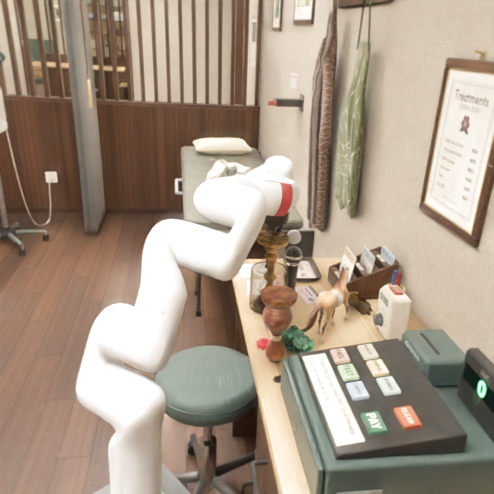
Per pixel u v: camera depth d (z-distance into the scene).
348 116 1.910
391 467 0.889
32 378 2.468
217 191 0.991
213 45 6.843
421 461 0.900
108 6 4.037
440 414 0.950
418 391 1.008
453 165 1.336
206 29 4.191
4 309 3.033
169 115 4.383
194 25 4.168
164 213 4.703
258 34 4.262
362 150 2.012
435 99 1.451
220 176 2.855
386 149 1.783
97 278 3.442
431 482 0.913
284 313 1.241
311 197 2.464
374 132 1.889
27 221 4.346
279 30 3.515
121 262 3.690
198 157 3.949
